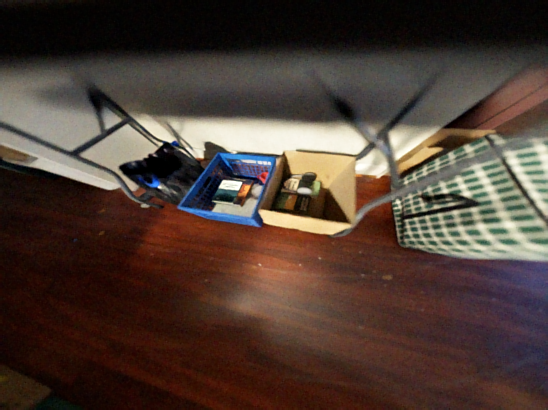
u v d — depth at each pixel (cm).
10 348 49.1
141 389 42.3
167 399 41.0
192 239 67.5
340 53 5.7
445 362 42.1
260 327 48.7
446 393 39.0
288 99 48.9
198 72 7.4
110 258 64.6
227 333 48.3
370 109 47.2
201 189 63.8
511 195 33.5
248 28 5.5
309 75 6.6
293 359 44.1
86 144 45.5
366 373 41.7
